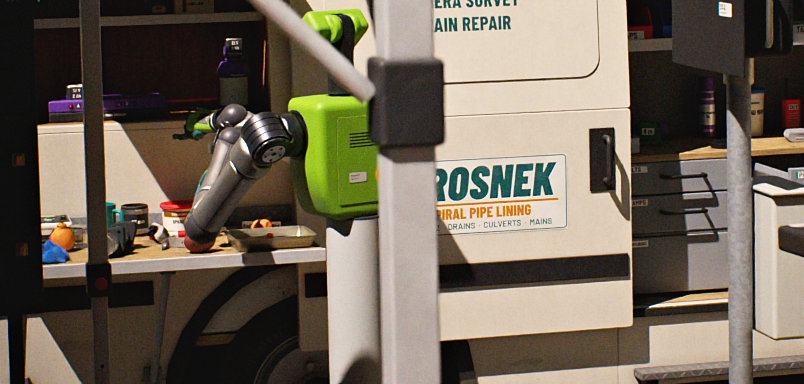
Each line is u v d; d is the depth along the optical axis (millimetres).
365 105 5365
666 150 6846
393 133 1687
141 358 6258
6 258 4492
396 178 1698
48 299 6169
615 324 6568
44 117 6393
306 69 6275
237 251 5831
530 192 6465
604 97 6504
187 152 6245
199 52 6605
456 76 6384
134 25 6548
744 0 4216
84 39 4539
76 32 6506
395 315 1707
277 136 5283
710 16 4382
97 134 4562
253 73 6653
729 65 4292
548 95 6460
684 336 6685
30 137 4485
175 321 6275
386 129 1686
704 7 4412
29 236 4500
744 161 4431
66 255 5726
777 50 4323
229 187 5388
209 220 5465
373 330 5407
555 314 6517
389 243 1703
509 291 6474
